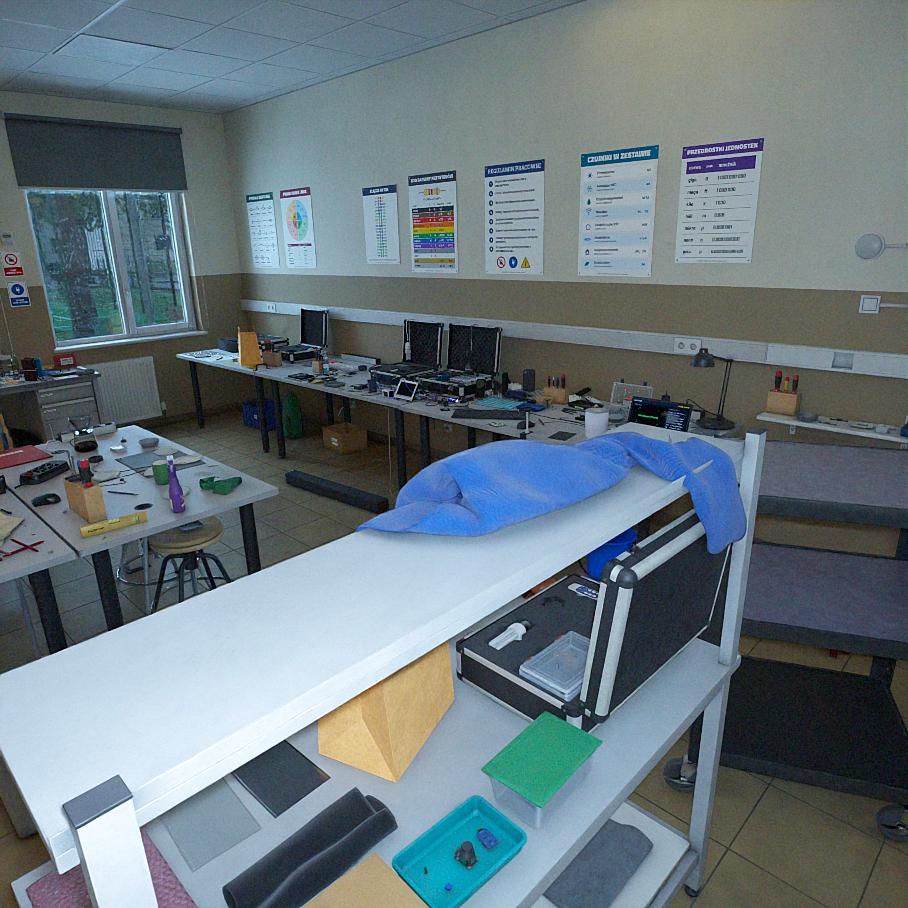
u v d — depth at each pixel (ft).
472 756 4.232
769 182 10.557
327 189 18.477
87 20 12.176
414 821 3.765
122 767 1.912
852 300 10.138
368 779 4.071
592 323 13.508
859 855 6.177
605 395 13.704
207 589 11.410
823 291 10.392
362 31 13.401
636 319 12.793
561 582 5.728
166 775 1.806
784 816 6.629
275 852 3.428
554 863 3.484
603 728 4.440
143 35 13.169
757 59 10.245
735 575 4.812
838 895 5.807
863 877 5.962
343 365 17.514
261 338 20.274
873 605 6.322
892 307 9.791
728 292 11.437
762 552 7.444
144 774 1.885
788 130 10.187
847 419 10.592
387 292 17.738
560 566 3.093
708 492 3.997
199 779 1.886
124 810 1.632
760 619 6.150
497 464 3.522
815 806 6.731
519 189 13.948
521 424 11.688
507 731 4.439
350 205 17.948
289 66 15.875
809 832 6.439
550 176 13.364
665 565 3.908
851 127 9.604
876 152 9.465
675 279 12.050
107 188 19.320
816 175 10.070
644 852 5.552
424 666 4.314
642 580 3.725
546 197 13.550
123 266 20.461
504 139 13.928
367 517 14.205
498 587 2.765
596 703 3.993
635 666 4.109
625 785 3.972
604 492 3.877
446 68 14.545
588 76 12.273
